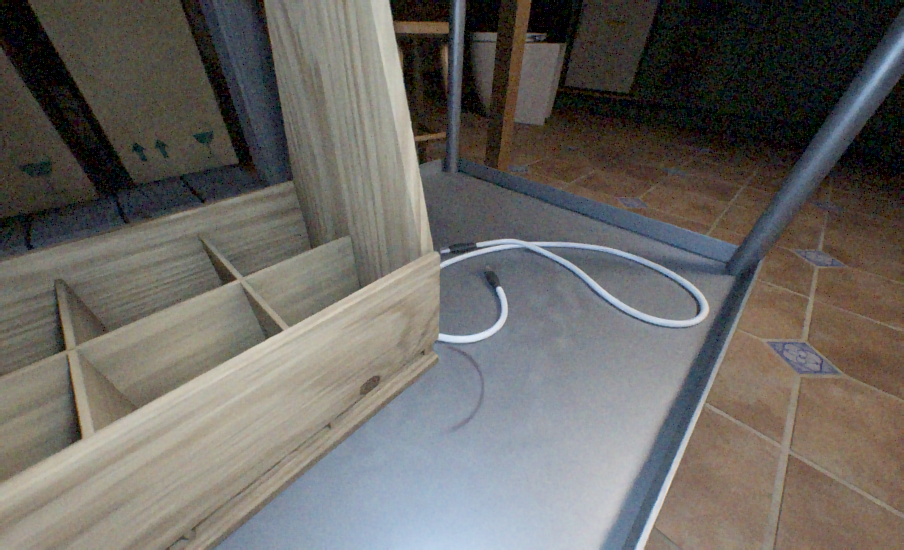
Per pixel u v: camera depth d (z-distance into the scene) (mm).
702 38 1668
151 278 248
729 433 450
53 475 102
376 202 213
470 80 3676
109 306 237
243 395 142
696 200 1083
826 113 1487
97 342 170
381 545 174
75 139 567
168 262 251
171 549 164
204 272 273
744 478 405
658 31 1776
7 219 461
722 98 1708
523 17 790
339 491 194
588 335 297
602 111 2195
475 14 4367
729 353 563
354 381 196
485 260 393
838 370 539
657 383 257
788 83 1535
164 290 258
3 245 407
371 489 195
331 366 175
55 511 107
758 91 1614
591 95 2158
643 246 423
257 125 513
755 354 562
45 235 427
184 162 598
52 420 170
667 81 1837
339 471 203
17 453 166
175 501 140
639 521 174
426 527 181
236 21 441
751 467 415
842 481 404
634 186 1175
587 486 198
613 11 1906
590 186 1170
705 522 368
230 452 150
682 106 1852
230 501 181
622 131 1837
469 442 219
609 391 251
